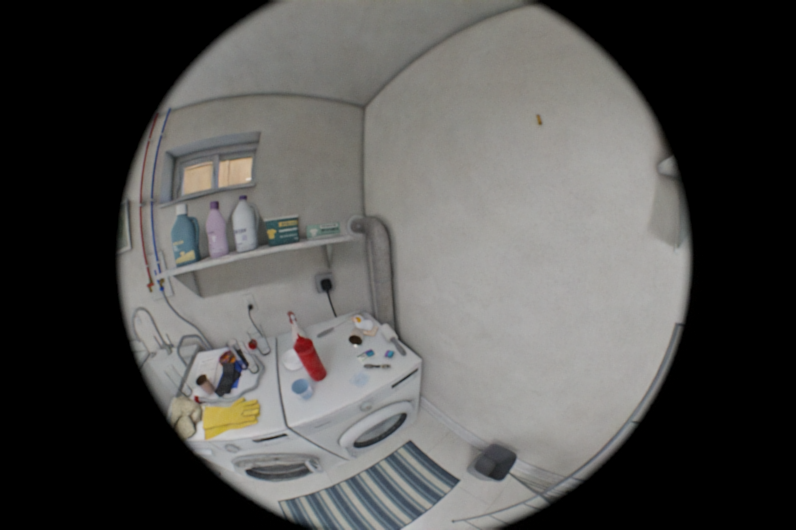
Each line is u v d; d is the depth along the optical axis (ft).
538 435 0.790
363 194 3.317
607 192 0.480
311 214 2.680
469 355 1.819
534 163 0.919
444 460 1.465
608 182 0.449
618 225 0.453
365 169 3.110
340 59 1.157
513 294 1.308
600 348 0.544
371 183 2.998
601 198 0.537
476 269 1.614
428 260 2.167
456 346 1.990
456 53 0.896
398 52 1.174
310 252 2.797
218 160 1.390
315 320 3.023
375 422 1.387
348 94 2.156
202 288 1.324
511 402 1.268
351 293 3.543
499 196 1.264
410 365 1.843
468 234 1.620
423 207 2.056
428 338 2.455
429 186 1.901
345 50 0.985
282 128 1.831
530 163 0.946
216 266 1.541
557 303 0.953
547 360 0.987
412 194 2.167
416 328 2.672
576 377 0.679
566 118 0.528
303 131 2.122
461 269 1.770
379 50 1.103
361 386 1.484
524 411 1.087
